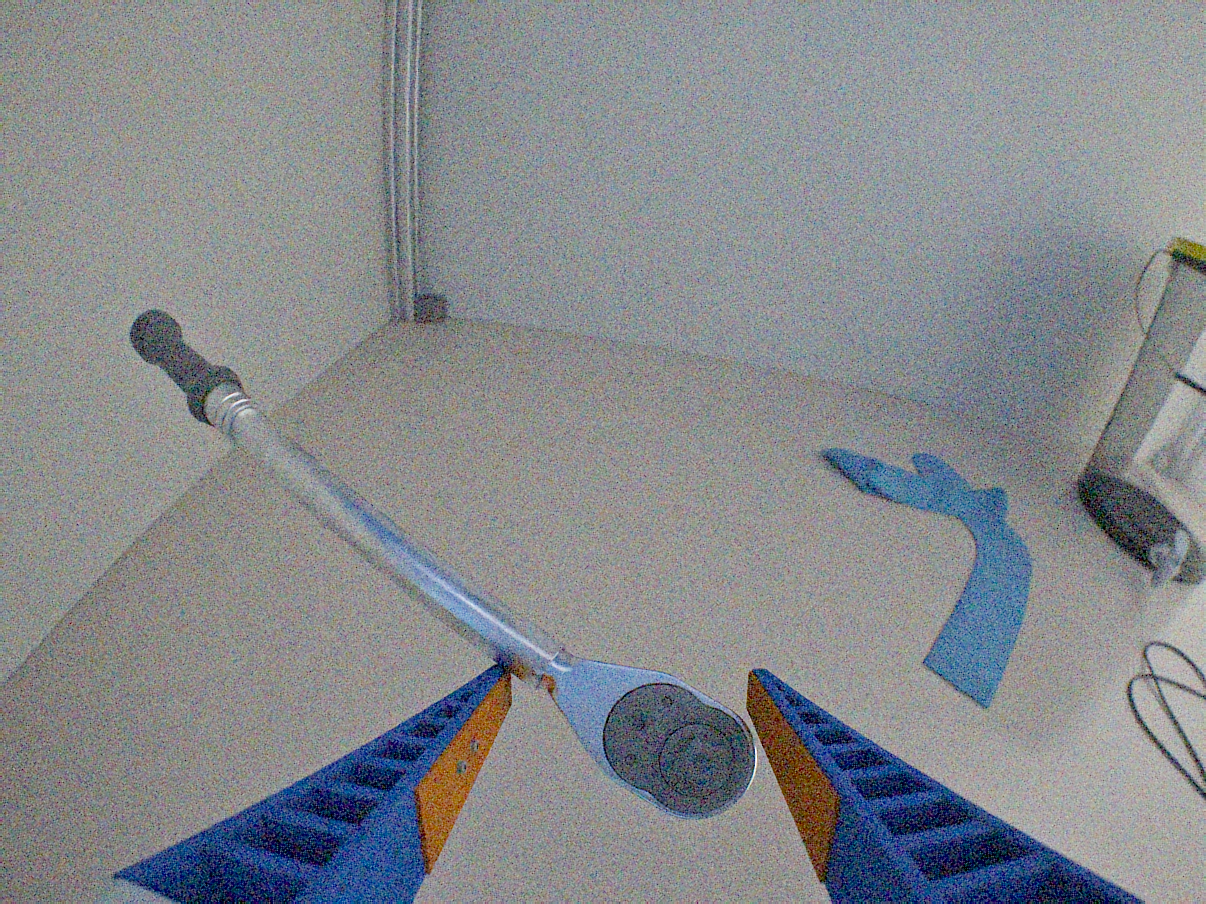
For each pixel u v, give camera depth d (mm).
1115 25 407
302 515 447
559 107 636
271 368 552
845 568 468
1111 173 519
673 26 553
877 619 419
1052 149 529
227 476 473
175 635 322
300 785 69
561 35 578
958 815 62
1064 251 602
